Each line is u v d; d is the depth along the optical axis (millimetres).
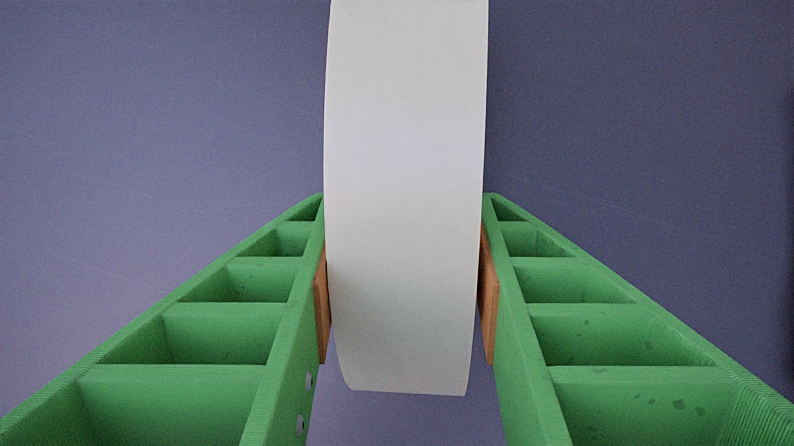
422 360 111
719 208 199
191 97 213
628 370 72
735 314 198
